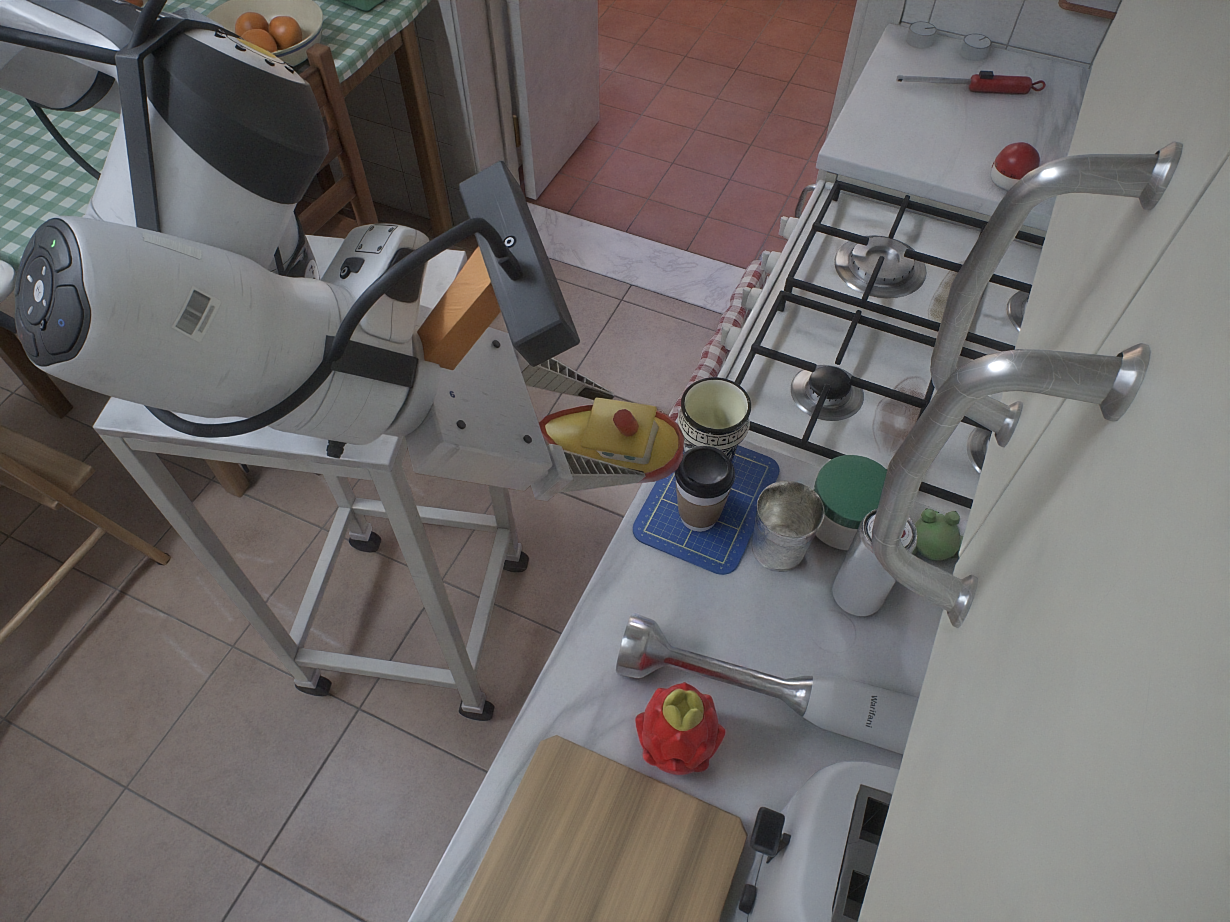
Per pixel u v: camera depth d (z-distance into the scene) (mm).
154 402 433
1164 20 388
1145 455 195
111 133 1733
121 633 1936
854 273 1360
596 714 915
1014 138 1473
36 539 2073
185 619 1955
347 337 441
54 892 1640
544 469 575
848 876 650
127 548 2058
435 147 2382
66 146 869
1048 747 186
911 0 1645
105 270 393
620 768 867
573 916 793
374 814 1718
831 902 641
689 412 1036
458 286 499
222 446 1073
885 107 1524
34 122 1754
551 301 452
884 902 281
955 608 327
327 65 1650
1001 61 1604
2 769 1769
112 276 394
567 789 856
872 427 1190
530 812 844
